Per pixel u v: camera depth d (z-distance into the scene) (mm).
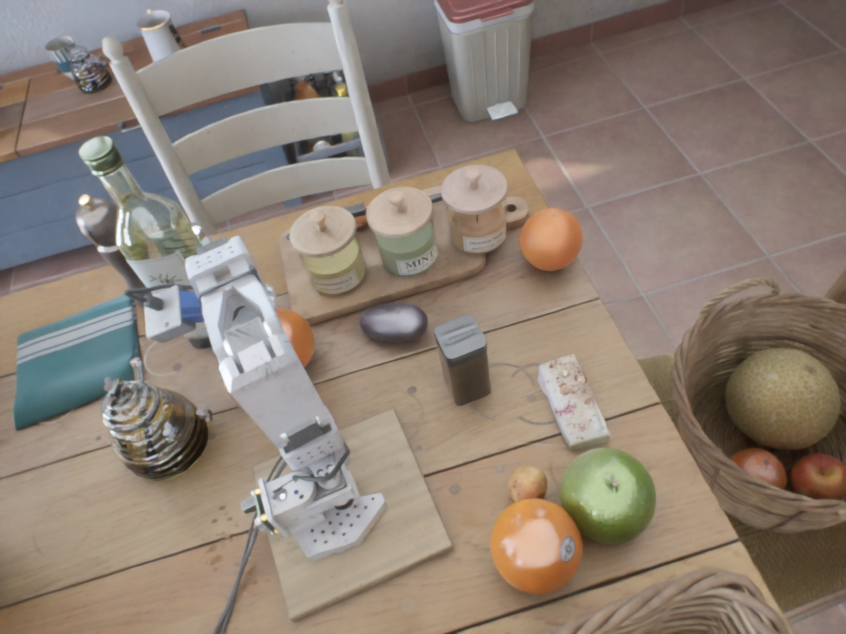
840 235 1725
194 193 1164
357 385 750
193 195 1162
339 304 805
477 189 768
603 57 2345
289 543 635
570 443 656
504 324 772
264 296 503
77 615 636
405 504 642
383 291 808
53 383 801
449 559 618
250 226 937
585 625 488
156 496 701
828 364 1024
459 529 634
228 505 683
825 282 1643
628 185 1943
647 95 2182
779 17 2340
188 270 543
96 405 785
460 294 808
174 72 1035
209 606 623
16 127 1748
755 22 2342
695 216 1834
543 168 2039
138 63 1862
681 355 873
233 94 1719
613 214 1882
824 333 918
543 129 2151
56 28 1903
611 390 701
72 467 737
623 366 716
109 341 836
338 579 608
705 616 532
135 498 703
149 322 612
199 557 654
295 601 601
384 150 2035
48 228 1922
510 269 821
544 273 810
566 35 2355
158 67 1022
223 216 1224
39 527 698
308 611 597
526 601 587
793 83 2114
